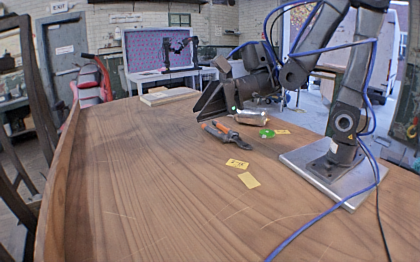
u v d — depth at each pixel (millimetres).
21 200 457
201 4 3849
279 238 245
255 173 400
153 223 276
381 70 2985
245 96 426
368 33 248
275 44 3870
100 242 229
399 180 313
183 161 450
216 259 220
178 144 531
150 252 226
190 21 3834
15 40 1921
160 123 682
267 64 403
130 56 2716
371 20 235
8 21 631
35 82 957
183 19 3761
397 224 213
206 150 498
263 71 439
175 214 297
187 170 416
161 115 764
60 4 2196
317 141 494
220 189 356
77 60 2934
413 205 237
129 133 604
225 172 407
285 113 3311
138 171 409
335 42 3705
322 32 301
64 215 265
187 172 409
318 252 211
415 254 150
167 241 246
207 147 512
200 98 476
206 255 226
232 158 459
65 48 2712
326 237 232
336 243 218
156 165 434
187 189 357
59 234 208
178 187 362
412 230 190
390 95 5320
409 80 1893
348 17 3224
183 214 297
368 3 220
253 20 4217
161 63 3079
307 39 324
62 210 262
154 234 256
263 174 395
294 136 559
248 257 220
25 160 1822
